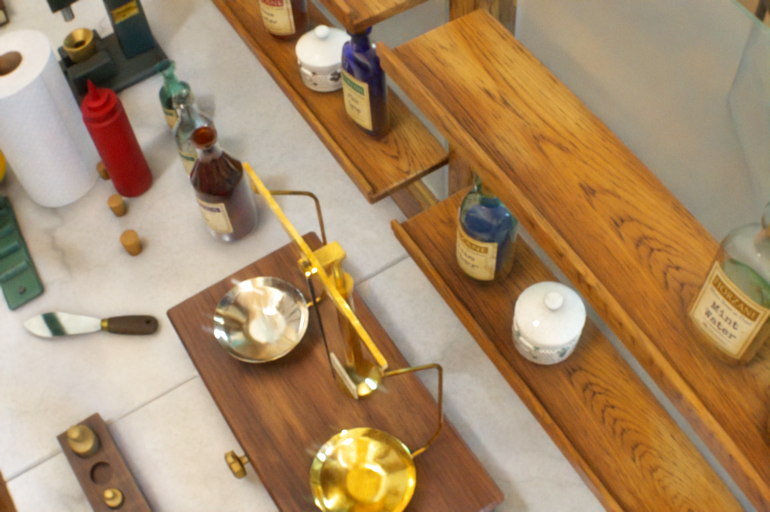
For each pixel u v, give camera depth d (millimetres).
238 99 1229
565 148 570
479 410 959
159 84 1256
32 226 1127
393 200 1114
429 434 872
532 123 583
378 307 1036
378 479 840
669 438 692
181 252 1091
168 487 923
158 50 1272
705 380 475
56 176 1093
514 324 728
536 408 702
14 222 1119
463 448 862
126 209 1133
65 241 1110
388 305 1037
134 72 1249
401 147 871
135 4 1192
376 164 860
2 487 1857
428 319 1024
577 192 550
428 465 854
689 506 658
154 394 986
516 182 556
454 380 980
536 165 563
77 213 1134
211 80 1253
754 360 479
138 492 890
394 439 840
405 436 872
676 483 670
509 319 761
